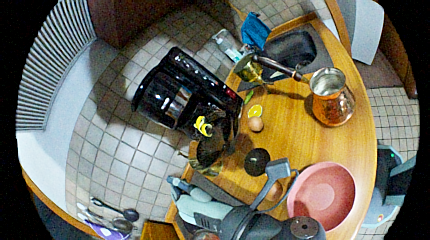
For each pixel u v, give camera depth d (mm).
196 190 144
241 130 383
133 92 356
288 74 200
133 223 292
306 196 135
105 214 220
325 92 189
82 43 150
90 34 161
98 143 267
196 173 445
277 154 241
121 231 216
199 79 318
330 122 146
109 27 171
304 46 422
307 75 256
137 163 358
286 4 309
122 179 313
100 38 221
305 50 437
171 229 346
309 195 133
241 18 516
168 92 251
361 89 106
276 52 572
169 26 419
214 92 346
